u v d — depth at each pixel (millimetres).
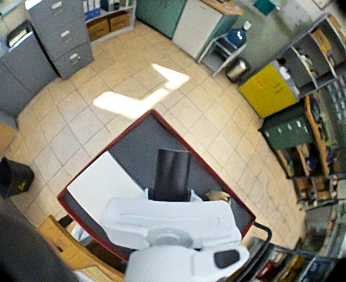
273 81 1196
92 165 333
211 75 1709
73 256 240
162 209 176
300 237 1531
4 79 465
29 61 636
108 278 235
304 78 991
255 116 1754
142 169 415
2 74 414
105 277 234
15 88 654
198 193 438
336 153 881
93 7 830
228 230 129
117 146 413
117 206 173
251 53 1434
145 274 64
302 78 1018
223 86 1713
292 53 931
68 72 1123
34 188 803
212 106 1557
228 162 1419
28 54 574
